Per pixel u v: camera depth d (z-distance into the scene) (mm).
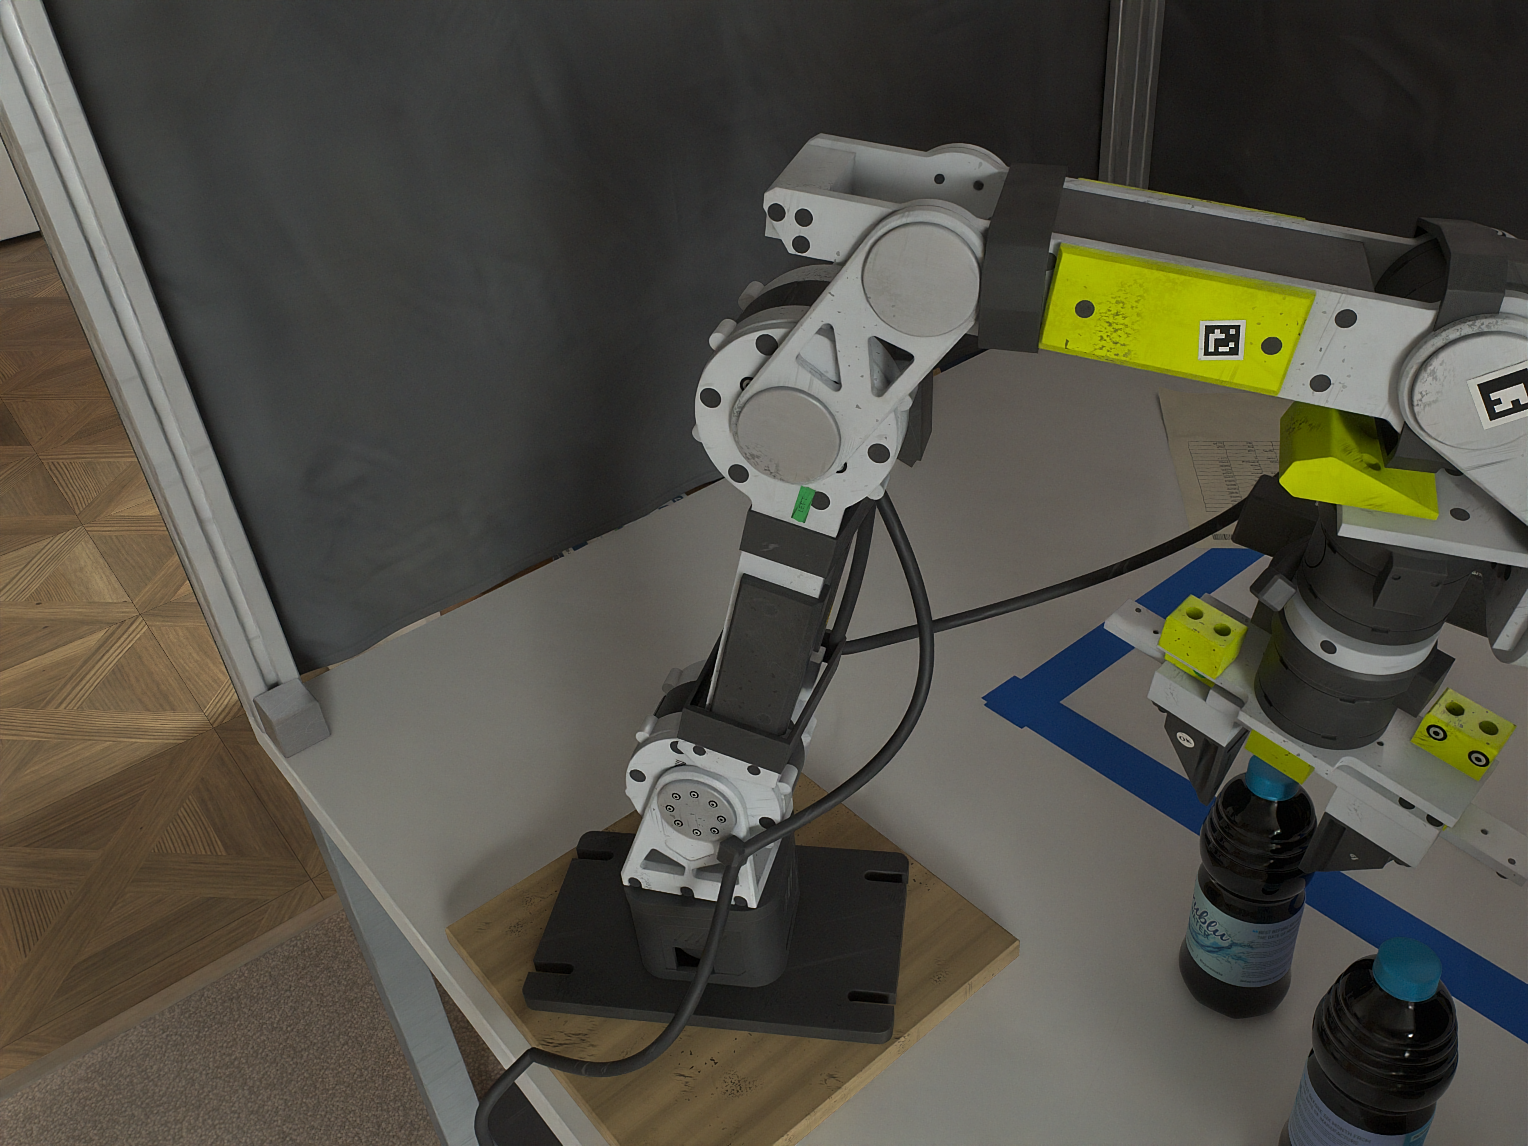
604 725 931
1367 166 1208
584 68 950
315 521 956
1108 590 1016
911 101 1182
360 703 975
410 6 853
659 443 1149
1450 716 520
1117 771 850
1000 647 968
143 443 811
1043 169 469
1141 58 1300
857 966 709
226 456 898
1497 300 394
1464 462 420
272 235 855
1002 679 938
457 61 888
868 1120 659
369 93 858
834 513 513
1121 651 952
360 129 863
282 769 952
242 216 837
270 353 884
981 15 1194
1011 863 793
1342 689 505
